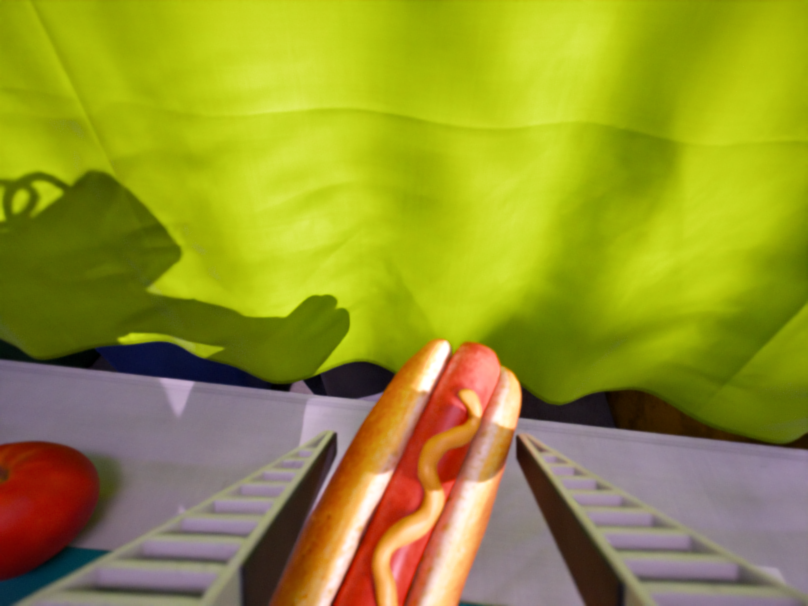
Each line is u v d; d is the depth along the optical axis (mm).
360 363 800
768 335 218
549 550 210
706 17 132
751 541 216
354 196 204
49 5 149
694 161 157
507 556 208
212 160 173
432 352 140
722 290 219
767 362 225
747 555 211
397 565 115
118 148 186
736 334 229
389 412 136
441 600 116
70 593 65
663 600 64
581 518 87
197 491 227
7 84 180
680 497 233
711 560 72
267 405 271
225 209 190
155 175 192
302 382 1131
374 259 231
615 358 257
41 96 179
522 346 269
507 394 137
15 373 284
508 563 205
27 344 283
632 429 959
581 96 162
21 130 195
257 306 233
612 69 155
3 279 247
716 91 141
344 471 135
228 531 87
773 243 195
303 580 118
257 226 197
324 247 221
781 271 200
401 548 117
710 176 163
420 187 185
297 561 125
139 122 175
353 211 210
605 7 141
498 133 161
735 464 249
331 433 145
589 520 86
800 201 180
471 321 241
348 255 230
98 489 202
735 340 231
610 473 242
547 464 116
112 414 262
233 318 249
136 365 937
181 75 151
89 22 151
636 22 143
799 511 229
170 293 254
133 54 153
